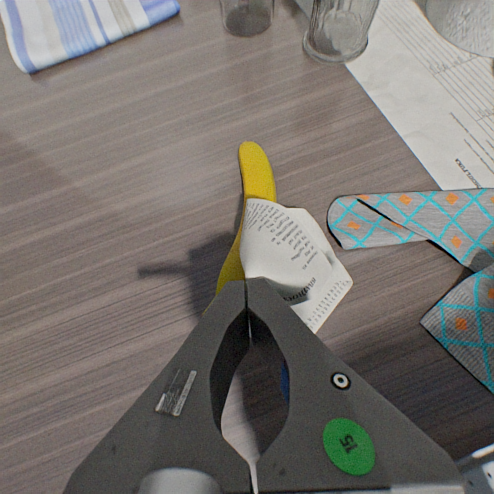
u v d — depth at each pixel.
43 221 0.253
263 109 0.274
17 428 0.197
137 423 0.063
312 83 0.280
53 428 0.195
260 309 0.098
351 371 0.070
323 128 0.260
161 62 0.309
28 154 0.281
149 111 0.286
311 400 0.064
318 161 0.249
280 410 0.186
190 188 0.251
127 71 0.309
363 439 0.055
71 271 0.234
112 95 0.299
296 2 0.324
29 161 0.278
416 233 0.209
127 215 0.247
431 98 0.261
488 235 0.211
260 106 0.276
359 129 0.257
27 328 0.220
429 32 0.289
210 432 0.060
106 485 0.053
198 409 0.065
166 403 0.067
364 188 0.236
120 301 0.221
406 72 0.274
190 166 0.259
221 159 0.259
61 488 0.182
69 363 0.209
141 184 0.257
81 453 0.188
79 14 0.332
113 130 0.282
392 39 0.290
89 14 0.329
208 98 0.285
